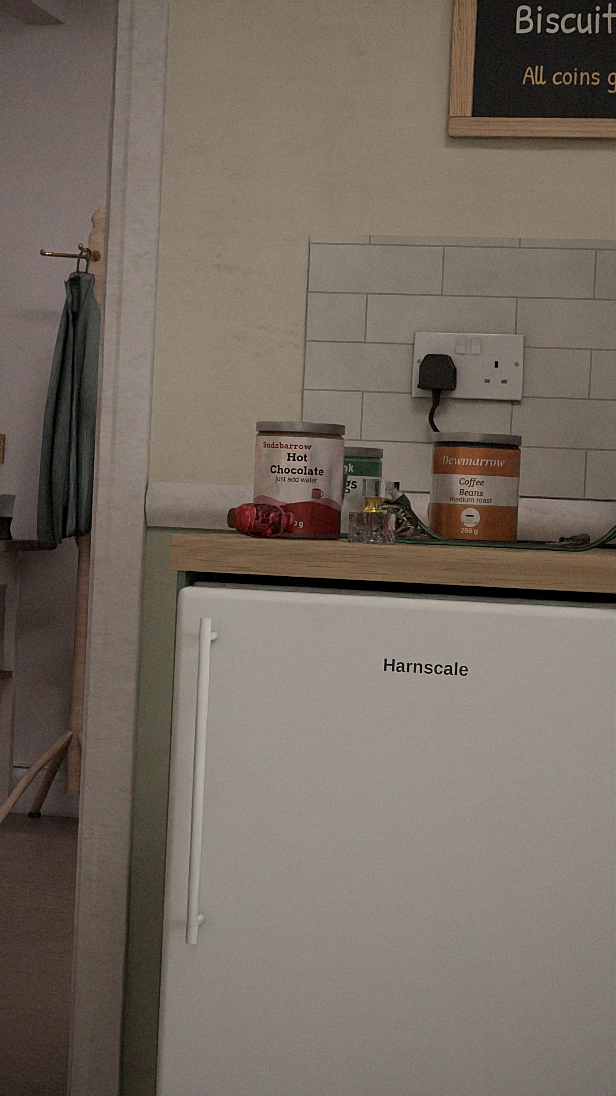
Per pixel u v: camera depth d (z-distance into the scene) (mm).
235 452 3078
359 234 3039
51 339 6641
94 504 3121
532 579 2359
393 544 2456
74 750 6360
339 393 3039
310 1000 2393
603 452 2966
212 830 2413
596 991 2329
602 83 2957
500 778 2348
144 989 3112
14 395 6666
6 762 6610
